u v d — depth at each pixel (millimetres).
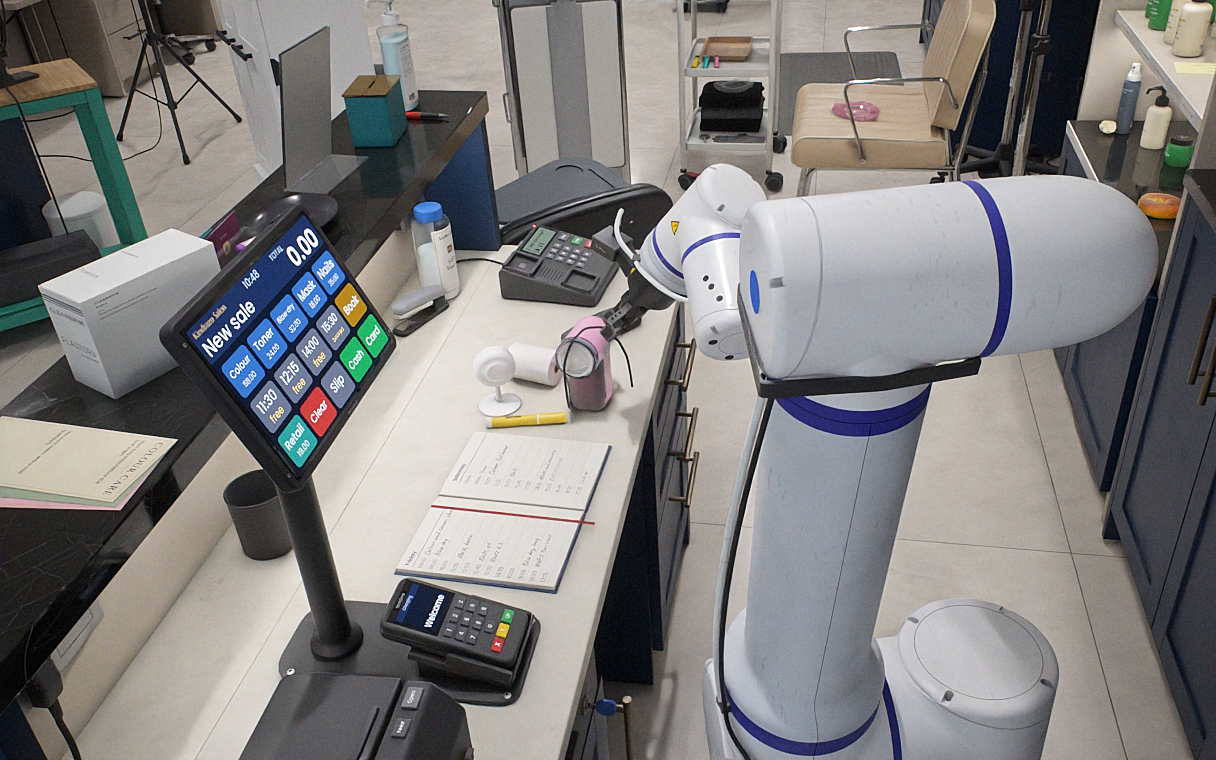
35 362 3323
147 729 1186
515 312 1929
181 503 1350
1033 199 680
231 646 1282
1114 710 2068
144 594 1285
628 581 2006
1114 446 2377
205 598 1351
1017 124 4273
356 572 1377
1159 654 2044
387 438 1621
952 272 662
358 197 1597
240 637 1293
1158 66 2388
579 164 2853
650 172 4398
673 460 2123
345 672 1231
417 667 1232
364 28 3739
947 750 1073
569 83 3551
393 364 1797
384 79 1780
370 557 1399
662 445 1937
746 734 1038
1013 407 2904
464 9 6712
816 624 900
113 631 1232
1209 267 1898
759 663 989
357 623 1285
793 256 656
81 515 999
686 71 3999
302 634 1284
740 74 3971
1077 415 2672
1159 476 2104
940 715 1070
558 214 2246
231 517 1388
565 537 1399
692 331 3311
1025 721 1057
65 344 1165
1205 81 2284
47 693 1059
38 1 4836
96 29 5281
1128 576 2361
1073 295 673
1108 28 2785
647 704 2118
